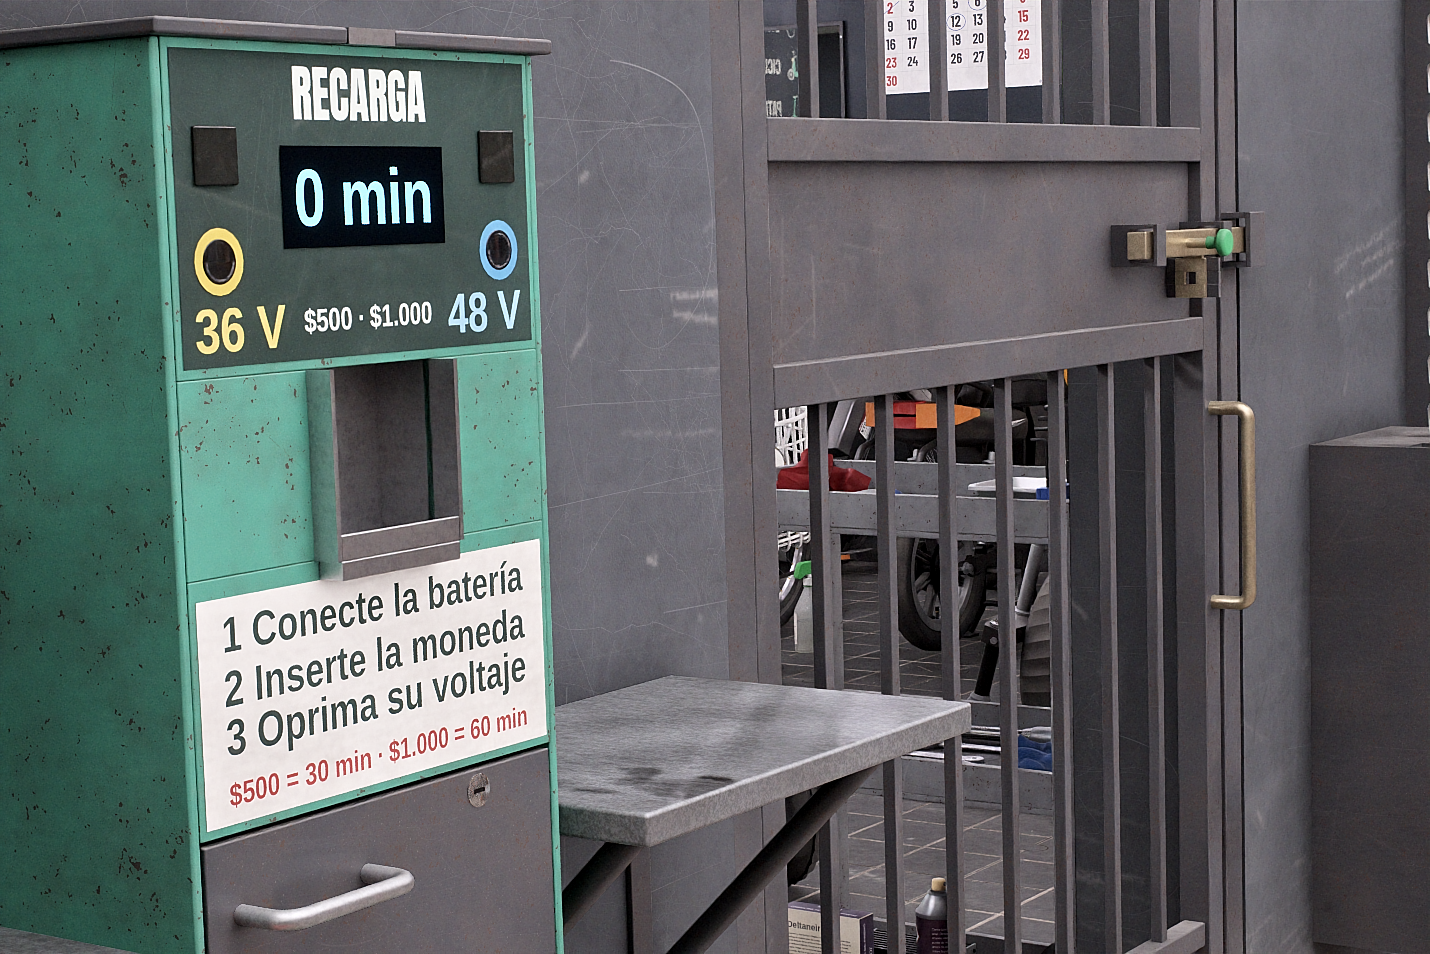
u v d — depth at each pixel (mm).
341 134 1307
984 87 8093
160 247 1212
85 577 1263
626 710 1765
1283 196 2800
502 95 1409
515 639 1434
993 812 4924
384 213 1334
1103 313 2501
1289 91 2804
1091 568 2844
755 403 1989
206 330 1236
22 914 1315
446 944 1395
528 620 1443
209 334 1237
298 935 1301
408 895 1369
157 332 1218
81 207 1238
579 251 1795
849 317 2124
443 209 1372
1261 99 2744
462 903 1405
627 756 1614
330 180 1301
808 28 2054
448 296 1378
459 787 1400
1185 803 2720
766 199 1992
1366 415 3022
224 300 1245
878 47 2140
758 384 1991
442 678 1385
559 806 1492
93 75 1225
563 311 1783
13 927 1320
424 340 1364
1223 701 2725
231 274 1247
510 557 1428
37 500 1277
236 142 1244
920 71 8215
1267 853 2824
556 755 1469
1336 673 2892
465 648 1399
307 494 1296
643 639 1872
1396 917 2880
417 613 1366
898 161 2153
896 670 2197
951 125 2220
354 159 1315
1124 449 2807
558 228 1776
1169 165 2611
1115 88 2770
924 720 1707
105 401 1242
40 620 1285
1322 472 2877
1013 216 2347
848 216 2118
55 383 1261
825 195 2088
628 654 1858
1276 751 2835
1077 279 2454
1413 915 2869
